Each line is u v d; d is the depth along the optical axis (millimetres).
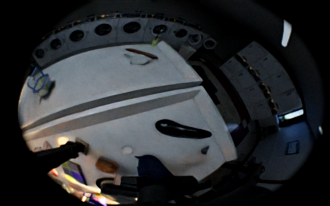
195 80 543
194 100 562
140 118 401
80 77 346
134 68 518
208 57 3088
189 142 426
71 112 245
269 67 1211
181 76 629
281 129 1455
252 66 1704
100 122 311
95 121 290
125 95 371
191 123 484
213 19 1509
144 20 991
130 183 65
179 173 314
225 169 1153
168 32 1601
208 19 1541
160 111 453
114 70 458
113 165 201
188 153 393
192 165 360
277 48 709
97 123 304
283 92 1069
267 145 1365
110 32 985
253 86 1931
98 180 132
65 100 259
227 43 2677
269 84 1431
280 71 1049
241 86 2309
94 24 509
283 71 873
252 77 1865
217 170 1101
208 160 402
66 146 105
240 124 1915
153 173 141
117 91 338
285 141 811
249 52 1534
